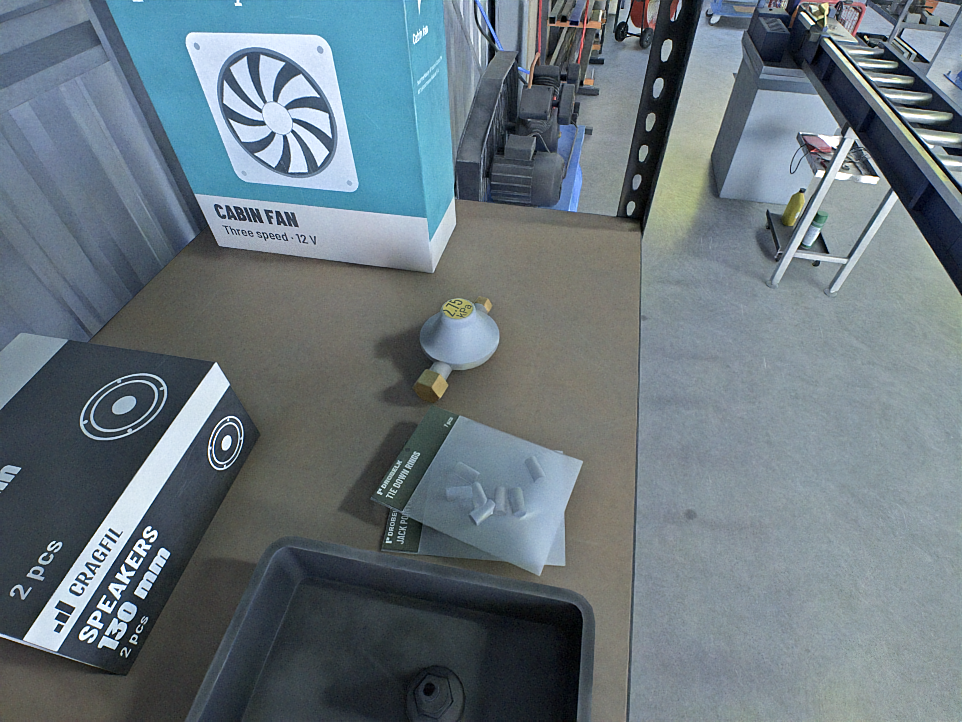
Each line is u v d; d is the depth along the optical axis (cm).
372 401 47.1
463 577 31.3
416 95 44.9
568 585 35.6
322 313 55.5
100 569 28.8
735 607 159.8
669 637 154.4
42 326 76.1
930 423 206.3
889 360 230.8
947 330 243.8
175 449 34.1
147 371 36.7
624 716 30.2
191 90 48.7
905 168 166.6
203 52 45.5
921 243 294.5
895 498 183.8
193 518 36.8
